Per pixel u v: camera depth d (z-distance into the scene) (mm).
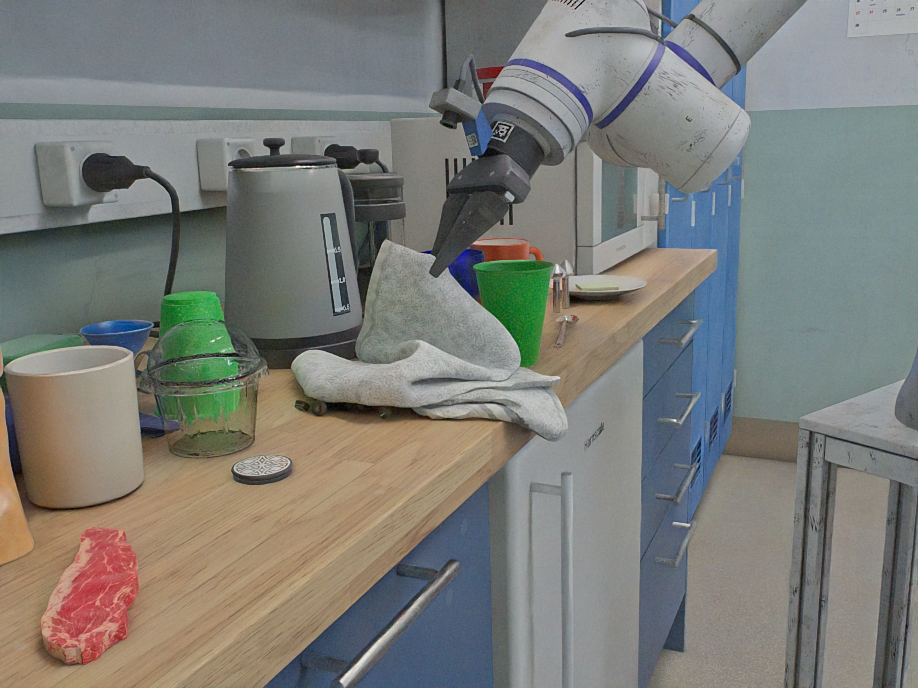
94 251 1125
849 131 2793
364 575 551
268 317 941
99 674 409
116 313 1165
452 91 792
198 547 535
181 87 1246
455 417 758
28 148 962
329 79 1581
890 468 1148
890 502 1443
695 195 2152
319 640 583
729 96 2545
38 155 968
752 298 3028
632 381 1283
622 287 1322
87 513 589
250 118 1388
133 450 617
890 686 1497
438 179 1473
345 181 1077
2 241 1004
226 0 1319
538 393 811
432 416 761
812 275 2932
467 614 813
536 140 823
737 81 2671
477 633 838
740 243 3004
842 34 2742
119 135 1077
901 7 2661
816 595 1274
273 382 896
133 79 1165
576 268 1417
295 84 1490
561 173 1384
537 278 892
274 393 857
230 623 449
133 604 471
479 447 708
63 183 962
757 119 2896
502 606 897
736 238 2887
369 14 1690
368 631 643
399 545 592
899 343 2869
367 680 647
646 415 1461
